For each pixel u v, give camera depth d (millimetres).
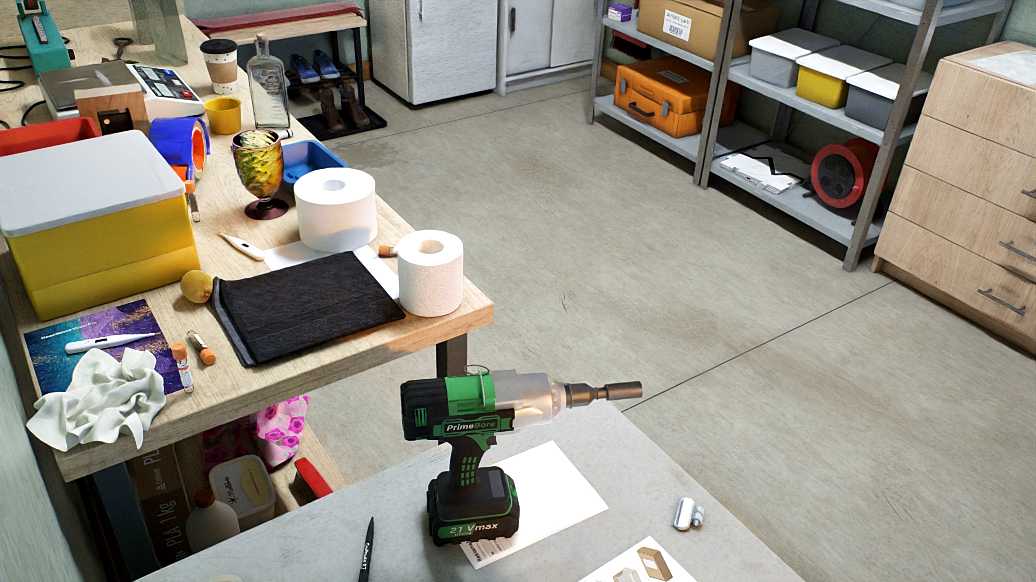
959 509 2095
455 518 1053
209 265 1346
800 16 3340
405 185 3412
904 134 2751
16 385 1110
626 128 3980
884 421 2352
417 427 943
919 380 2508
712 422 2321
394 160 3596
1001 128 2451
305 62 3930
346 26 3810
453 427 954
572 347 2574
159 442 1060
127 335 1173
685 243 3118
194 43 2218
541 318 2692
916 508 2092
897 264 2884
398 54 3978
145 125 1664
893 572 1929
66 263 1183
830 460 2218
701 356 2562
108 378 1090
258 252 1364
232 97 1775
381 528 1097
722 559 1078
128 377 1083
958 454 2255
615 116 3840
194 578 1023
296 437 1932
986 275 2625
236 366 1143
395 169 3527
